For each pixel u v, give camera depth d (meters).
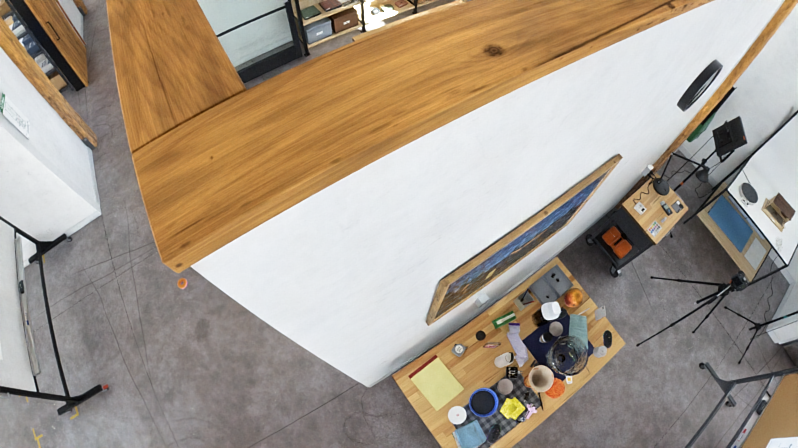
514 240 1.327
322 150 0.397
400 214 0.621
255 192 0.373
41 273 3.046
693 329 3.250
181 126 0.413
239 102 0.429
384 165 0.474
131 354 3.040
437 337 2.886
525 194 1.008
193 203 0.366
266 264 0.490
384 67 0.456
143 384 2.924
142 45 0.490
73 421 2.674
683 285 3.468
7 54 2.567
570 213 1.733
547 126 0.705
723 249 3.662
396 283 0.934
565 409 2.955
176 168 0.386
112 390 2.864
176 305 3.289
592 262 3.584
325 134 0.407
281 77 0.448
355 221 0.547
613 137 1.160
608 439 2.814
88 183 3.675
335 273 0.655
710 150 3.882
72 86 4.713
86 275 3.364
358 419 2.920
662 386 3.007
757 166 3.221
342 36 5.015
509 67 0.464
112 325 3.149
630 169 2.230
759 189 3.109
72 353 2.977
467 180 0.677
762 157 3.190
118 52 0.486
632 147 1.592
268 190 0.375
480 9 0.523
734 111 3.359
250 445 2.769
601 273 3.532
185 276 3.424
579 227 2.997
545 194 1.166
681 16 0.675
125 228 3.632
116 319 3.180
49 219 3.227
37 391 2.197
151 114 0.423
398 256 0.781
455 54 0.471
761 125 3.126
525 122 0.627
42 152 2.832
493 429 2.089
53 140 3.147
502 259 1.505
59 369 2.637
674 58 0.899
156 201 0.366
